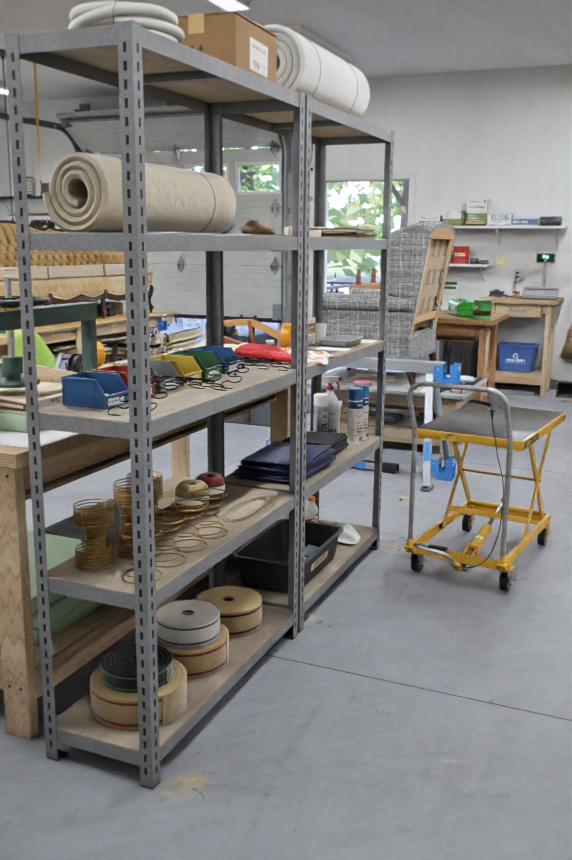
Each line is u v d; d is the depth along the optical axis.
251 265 9.328
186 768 2.304
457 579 3.619
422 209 8.545
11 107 1.971
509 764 2.335
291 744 2.419
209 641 2.606
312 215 9.015
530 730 2.499
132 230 1.908
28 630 2.368
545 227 7.855
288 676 2.797
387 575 3.655
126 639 3.046
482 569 3.733
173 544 2.461
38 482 2.161
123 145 1.875
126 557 2.348
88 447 2.544
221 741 2.430
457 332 6.259
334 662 2.893
